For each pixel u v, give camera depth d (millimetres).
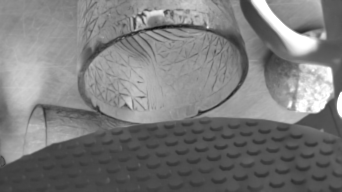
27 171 106
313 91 381
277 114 482
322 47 242
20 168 107
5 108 408
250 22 257
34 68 368
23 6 312
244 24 359
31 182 101
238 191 90
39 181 102
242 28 363
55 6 317
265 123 113
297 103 399
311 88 376
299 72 368
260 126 111
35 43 344
